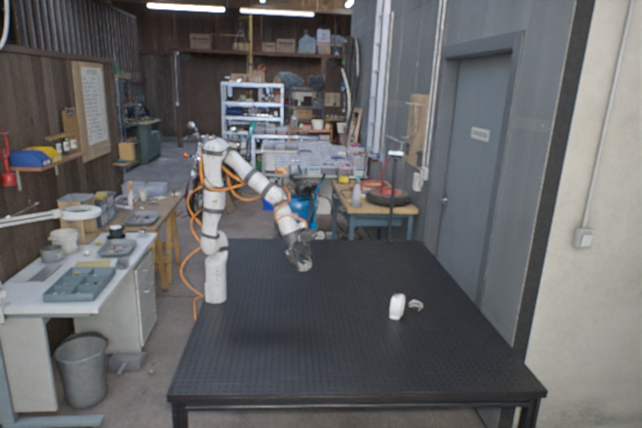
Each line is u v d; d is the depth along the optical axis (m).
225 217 6.344
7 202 2.515
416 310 2.087
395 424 2.570
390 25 4.797
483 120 2.856
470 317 2.041
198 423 2.521
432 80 3.447
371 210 3.715
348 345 1.792
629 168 2.064
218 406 1.506
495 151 2.696
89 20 8.213
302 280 2.359
